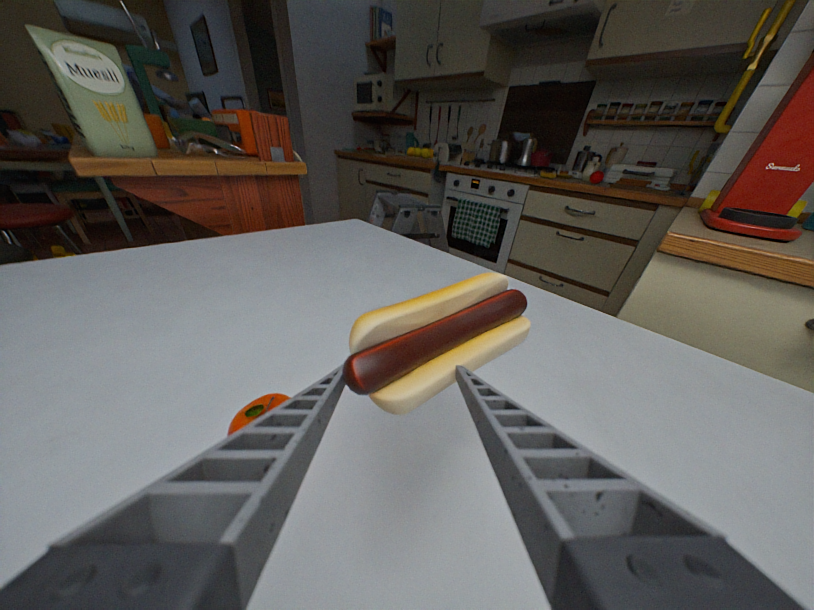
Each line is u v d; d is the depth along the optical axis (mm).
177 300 455
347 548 197
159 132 876
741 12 1006
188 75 3910
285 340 389
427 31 1840
